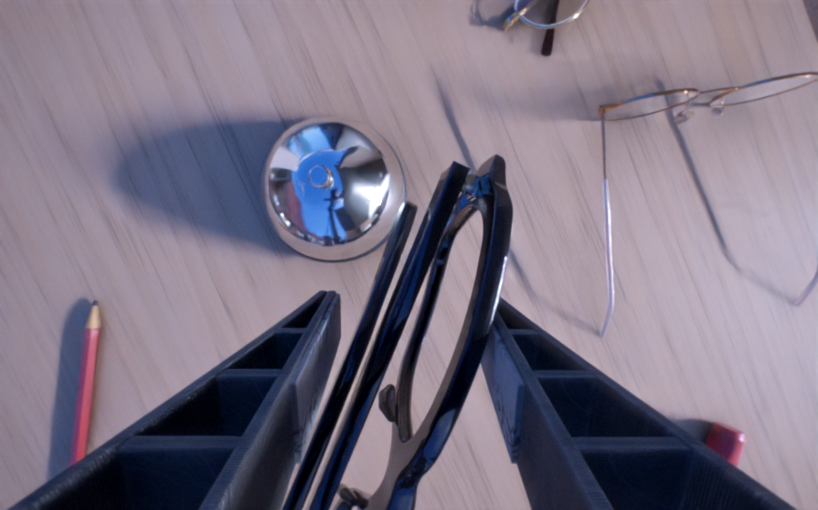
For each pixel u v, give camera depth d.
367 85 0.250
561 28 0.255
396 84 0.251
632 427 0.054
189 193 0.246
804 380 0.273
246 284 0.250
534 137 0.257
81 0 0.239
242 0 0.244
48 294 0.244
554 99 0.256
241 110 0.246
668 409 0.269
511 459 0.063
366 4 0.248
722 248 0.266
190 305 0.249
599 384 0.060
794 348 0.272
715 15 0.260
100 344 0.247
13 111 0.239
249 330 0.251
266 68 0.246
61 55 0.239
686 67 0.260
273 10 0.245
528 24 0.244
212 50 0.244
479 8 0.252
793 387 0.273
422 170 0.254
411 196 0.254
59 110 0.240
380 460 0.259
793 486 0.276
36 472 0.248
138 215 0.245
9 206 0.241
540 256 0.260
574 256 0.261
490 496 0.264
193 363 0.250
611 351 0.265
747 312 0.269
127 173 0.244
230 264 0.249
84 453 0.244
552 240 0.260
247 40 0.245
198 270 0.248
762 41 0.262
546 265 0.260
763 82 0.220
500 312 0.091
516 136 0.256
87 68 0.240
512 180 0.257
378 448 0.259
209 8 0.243
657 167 0.262
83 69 0.240
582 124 0.258
